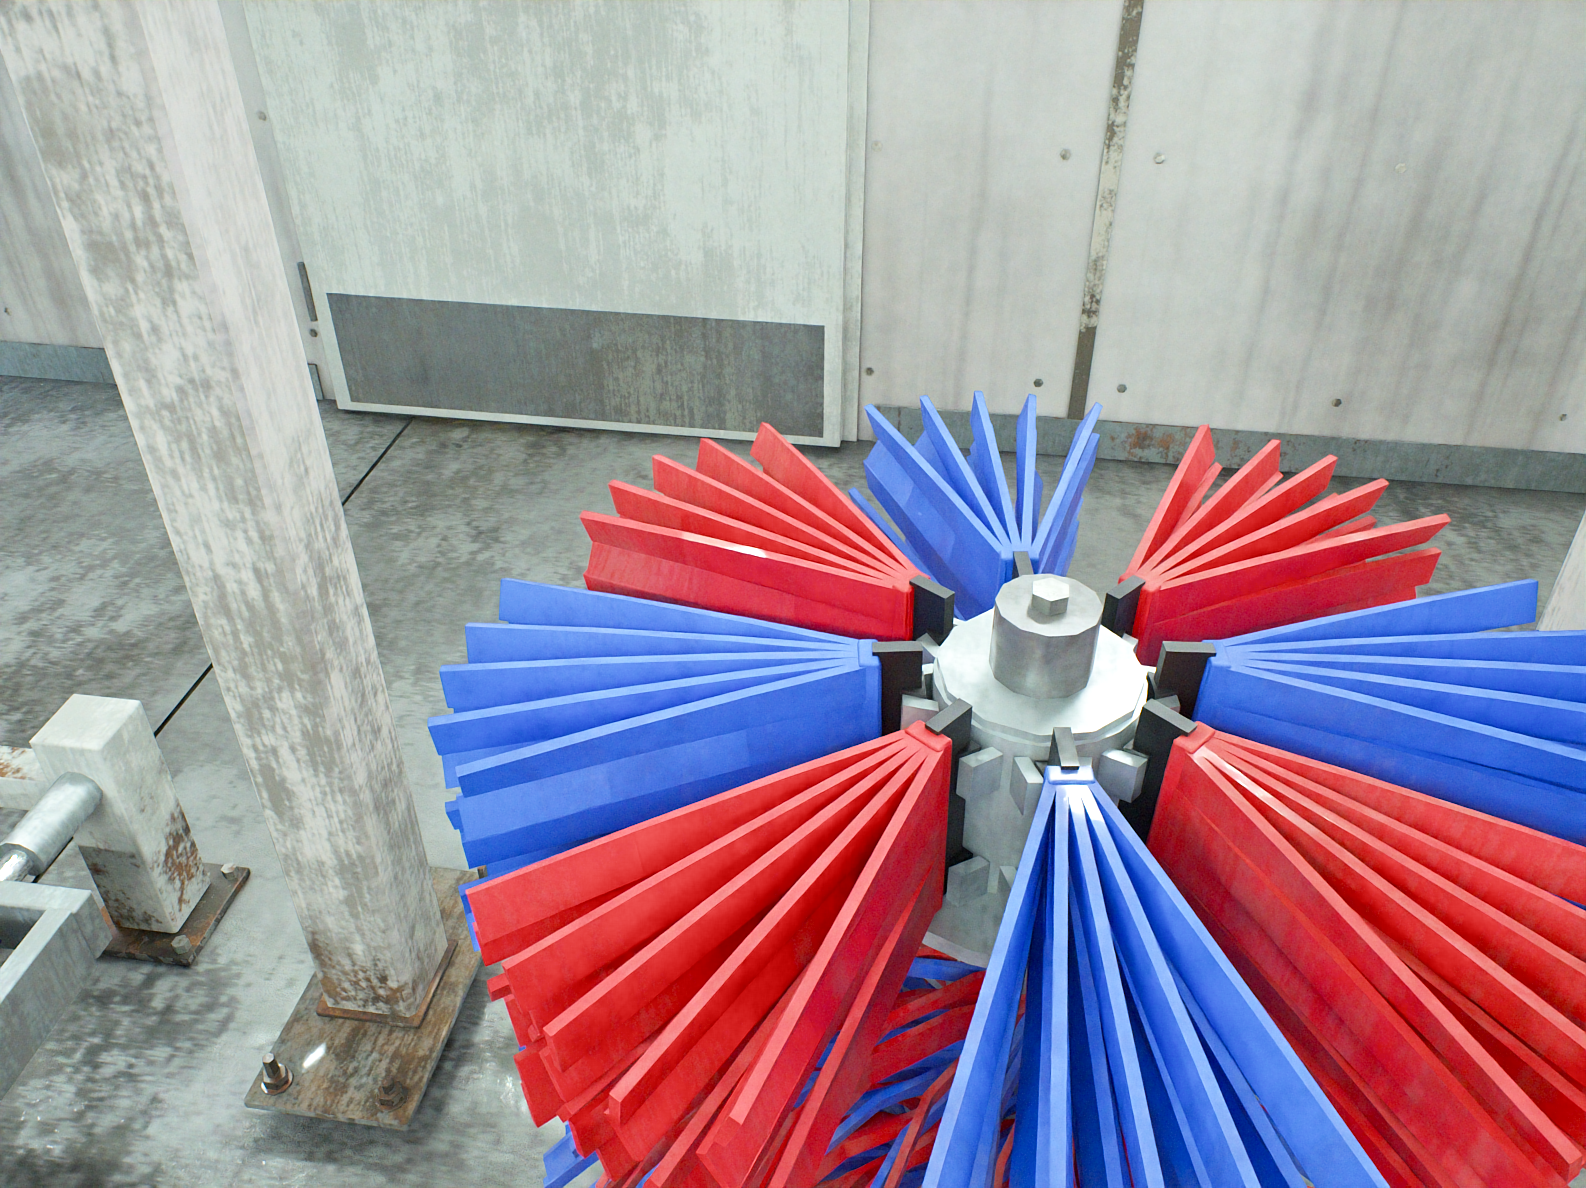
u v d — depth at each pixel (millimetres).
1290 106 2010
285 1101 1311
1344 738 729
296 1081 1329
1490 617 806
